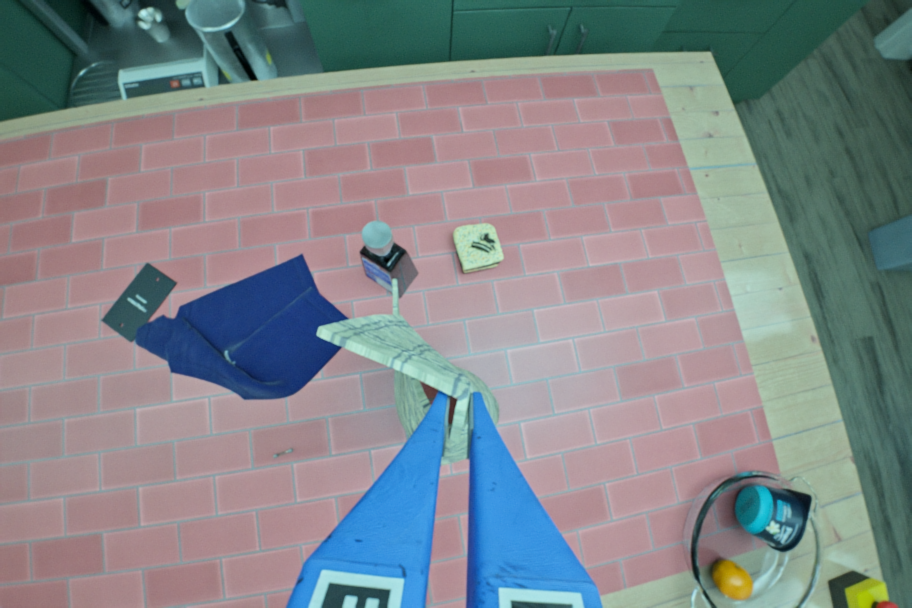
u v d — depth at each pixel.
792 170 1.667
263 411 0.567
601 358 0.627
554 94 0.735
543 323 0.632
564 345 0.627
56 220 0.604
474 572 0.075
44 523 0.505
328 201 0.649
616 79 0.757
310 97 0.691
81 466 0.527
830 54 1.873
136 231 0.611
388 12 0.794
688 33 1.198
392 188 0.663
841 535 0.594
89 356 0.562
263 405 0.569
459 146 0.692
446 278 0.635
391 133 0.687
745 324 0.663
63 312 0.573
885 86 1.865
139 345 0.561
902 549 1.328
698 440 0.610
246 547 0.525
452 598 0.532
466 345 0.614
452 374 0.146
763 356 0.652
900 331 1.535
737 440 0.615
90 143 0.639
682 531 0.577
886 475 1.388
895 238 1.506
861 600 0.521
